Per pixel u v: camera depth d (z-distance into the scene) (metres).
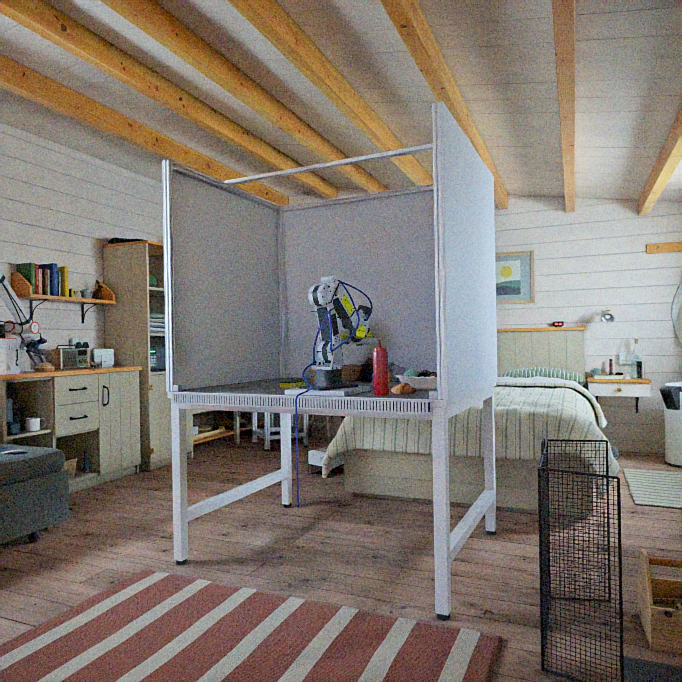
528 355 4.758
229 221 2.760
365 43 2.460
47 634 1.778
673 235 4.358
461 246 2.025
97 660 1.631
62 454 2.780
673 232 4.360
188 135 4.058
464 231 2.074
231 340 2.758
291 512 3.041
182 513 2.341
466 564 2.293
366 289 2.962
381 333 2.926
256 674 1.547
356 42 2.462
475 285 2.238
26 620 1.888
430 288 2.807
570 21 1.851
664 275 4.383
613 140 3.227
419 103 3.065
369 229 2.952
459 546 1.986
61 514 2.766
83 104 3.331
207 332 2.592
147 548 2.540
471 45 2.350
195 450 4.885
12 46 2.813
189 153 4.249
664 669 1.534
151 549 2.527
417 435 3.132
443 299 1.818
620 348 4.511
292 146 4.267
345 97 2.864
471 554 2.399
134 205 4.573
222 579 2.191
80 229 4.066
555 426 2.854
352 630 1.773
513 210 4.839
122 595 2.049
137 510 3.134
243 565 2.324
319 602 1.963
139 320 4.106
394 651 1.650
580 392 4.099
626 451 4.500
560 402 3.242
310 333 3.115
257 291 2.974
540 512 1.545
